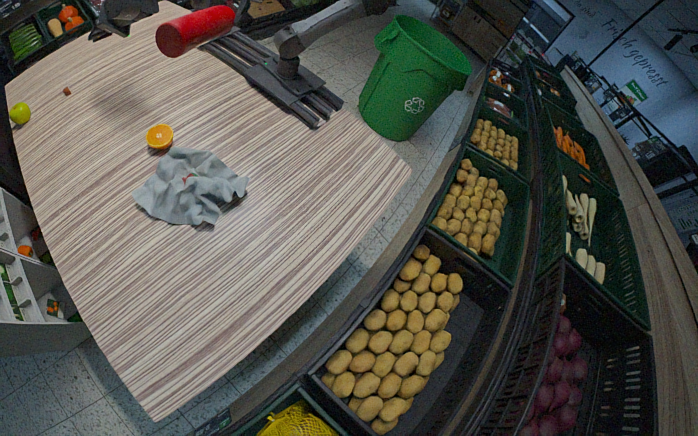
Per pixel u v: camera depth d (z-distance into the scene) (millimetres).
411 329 554
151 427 921
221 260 498
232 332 442
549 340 174
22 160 593
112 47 807
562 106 610
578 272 191
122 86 704
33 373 969
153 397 385
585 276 175
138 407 962
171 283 477
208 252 504
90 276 475
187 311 456
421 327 546
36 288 928
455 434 254
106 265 486
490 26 2083
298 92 634
